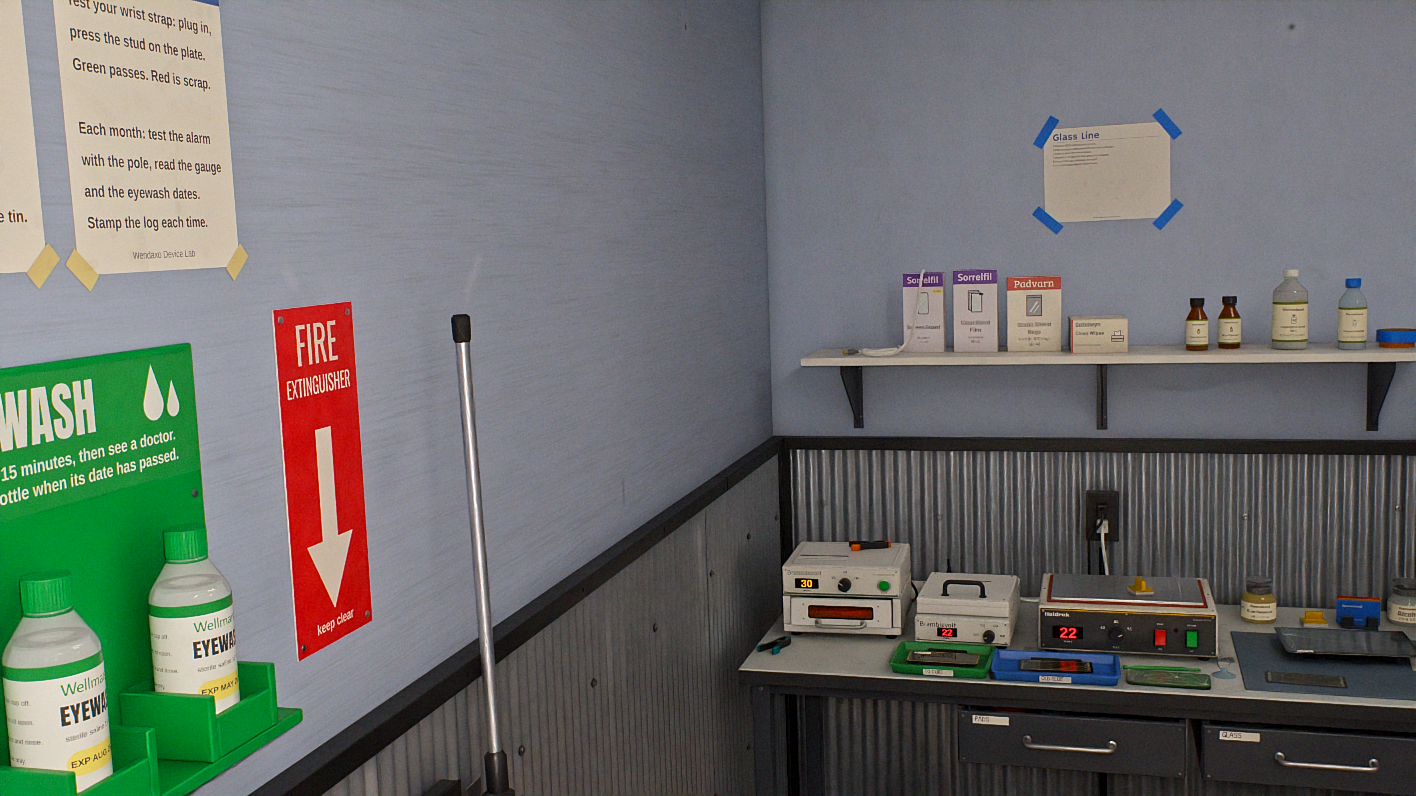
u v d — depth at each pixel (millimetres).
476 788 1751
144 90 1187
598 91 2268
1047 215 3237
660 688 2520
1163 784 3315
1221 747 2621
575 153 2167
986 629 2905
